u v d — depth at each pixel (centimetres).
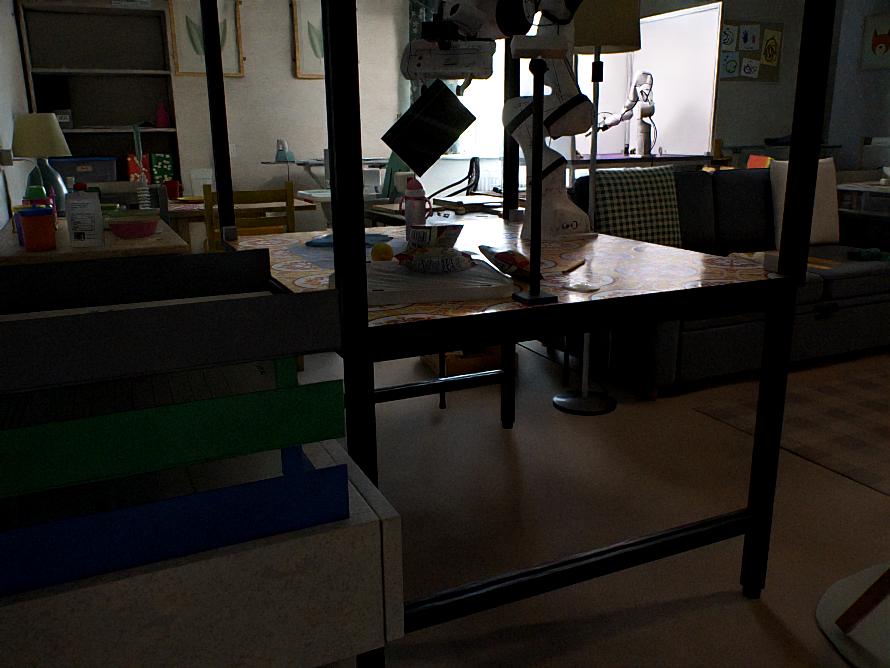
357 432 124.1
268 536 61.9
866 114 714.4
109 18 468.6
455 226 153.2
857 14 710.7
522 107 205.2
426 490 232.2
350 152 112.9
